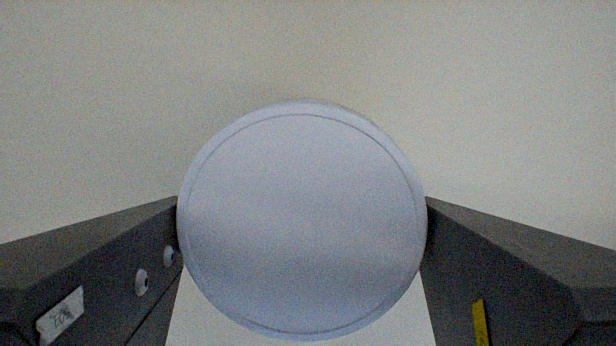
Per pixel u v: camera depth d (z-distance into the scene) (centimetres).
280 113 12.1
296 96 24.5
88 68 25.3
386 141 12.2
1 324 5.6
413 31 23.4
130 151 25.8
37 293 6.2
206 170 12.6
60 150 26.1
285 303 13.5
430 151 24.3
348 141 12.3
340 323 13.5
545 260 7.4
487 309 8.8
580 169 23.7
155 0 24.4
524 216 24.3
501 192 24.2
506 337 8.0
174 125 25.3
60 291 6.8
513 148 23.8
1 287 5.9
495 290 8.5
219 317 26.8
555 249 8.1
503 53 23.2
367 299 13.3
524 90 23.4
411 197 12.6
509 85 23.4
